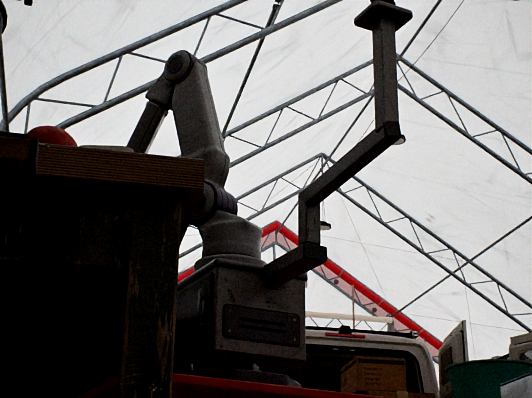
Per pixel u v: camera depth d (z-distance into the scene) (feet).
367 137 4.007
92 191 3.164
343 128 53.079
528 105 42.553
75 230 3.099
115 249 3.103
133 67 30.048
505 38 40.229
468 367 12.189
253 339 4.643
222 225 5.029
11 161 2.070
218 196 5.196
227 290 4.677
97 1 25.020
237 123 41.666
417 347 29.832
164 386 2.939
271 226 66.967
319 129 51.215
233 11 30.620
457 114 44.612
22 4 22.741
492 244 51.532
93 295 4.378
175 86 5.708
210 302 4.660
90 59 27.798
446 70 44.033
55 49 25.996
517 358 27.792
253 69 36.655
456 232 54.388
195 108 5.544
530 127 43.605
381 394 13.113
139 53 29.364
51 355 5.634
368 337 29.460
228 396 4.147
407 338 29.716
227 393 4.077
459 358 26.434
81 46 26.755
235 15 31.000
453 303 61.252
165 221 3.140
